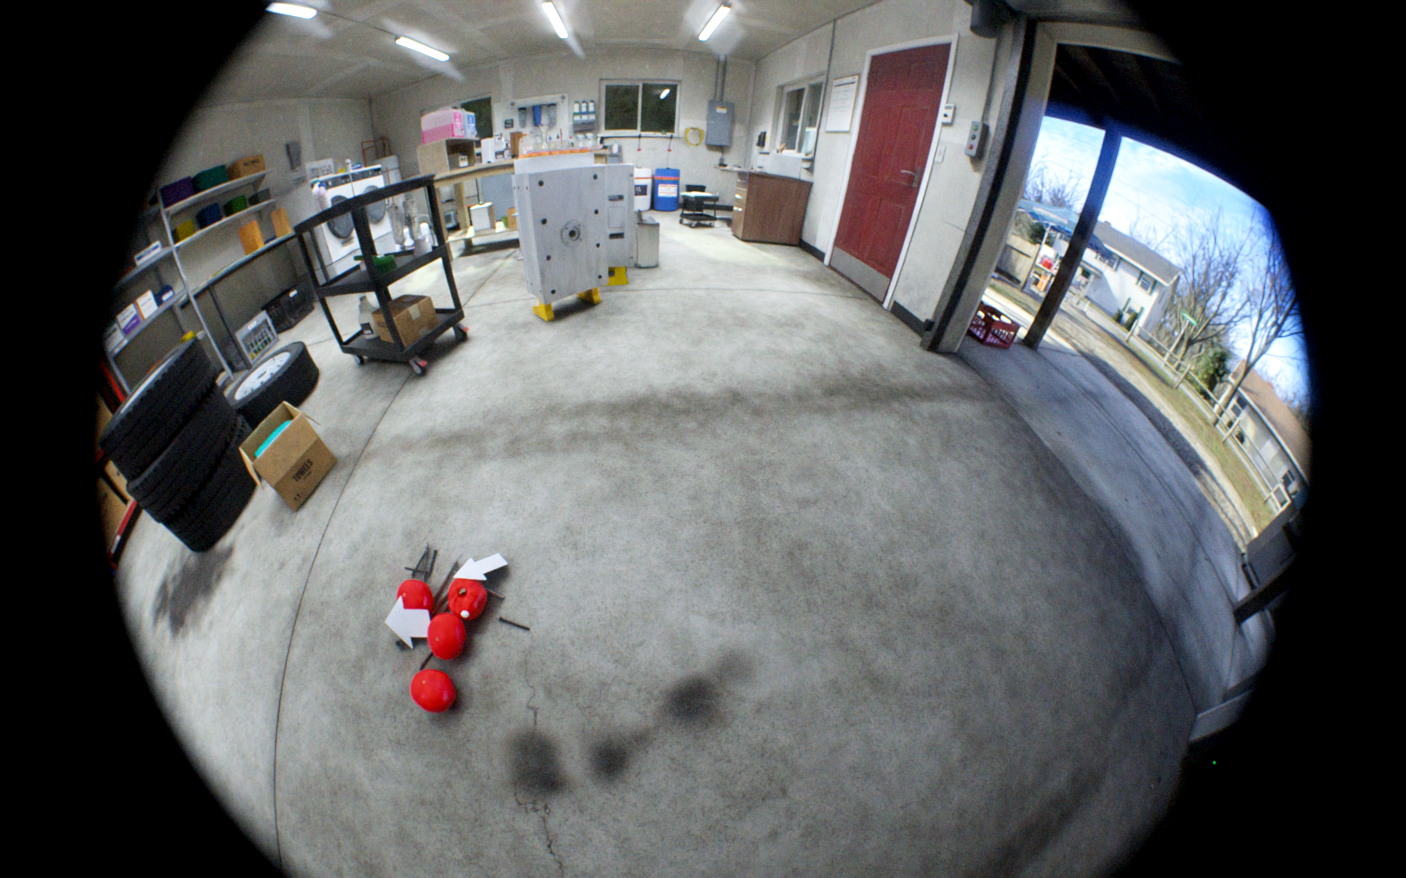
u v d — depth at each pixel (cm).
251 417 78.8
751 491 99.0
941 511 97.2
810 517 93.7
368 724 37.5
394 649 52.6
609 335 157.9
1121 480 115.2
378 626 55.0
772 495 98.5
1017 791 32.9
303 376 107.2
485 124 649.1
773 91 307.3
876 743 50.3
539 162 112.5
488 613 65.3
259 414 82.8
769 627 70.9
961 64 92.3
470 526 80.8
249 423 78.7
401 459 93.1
